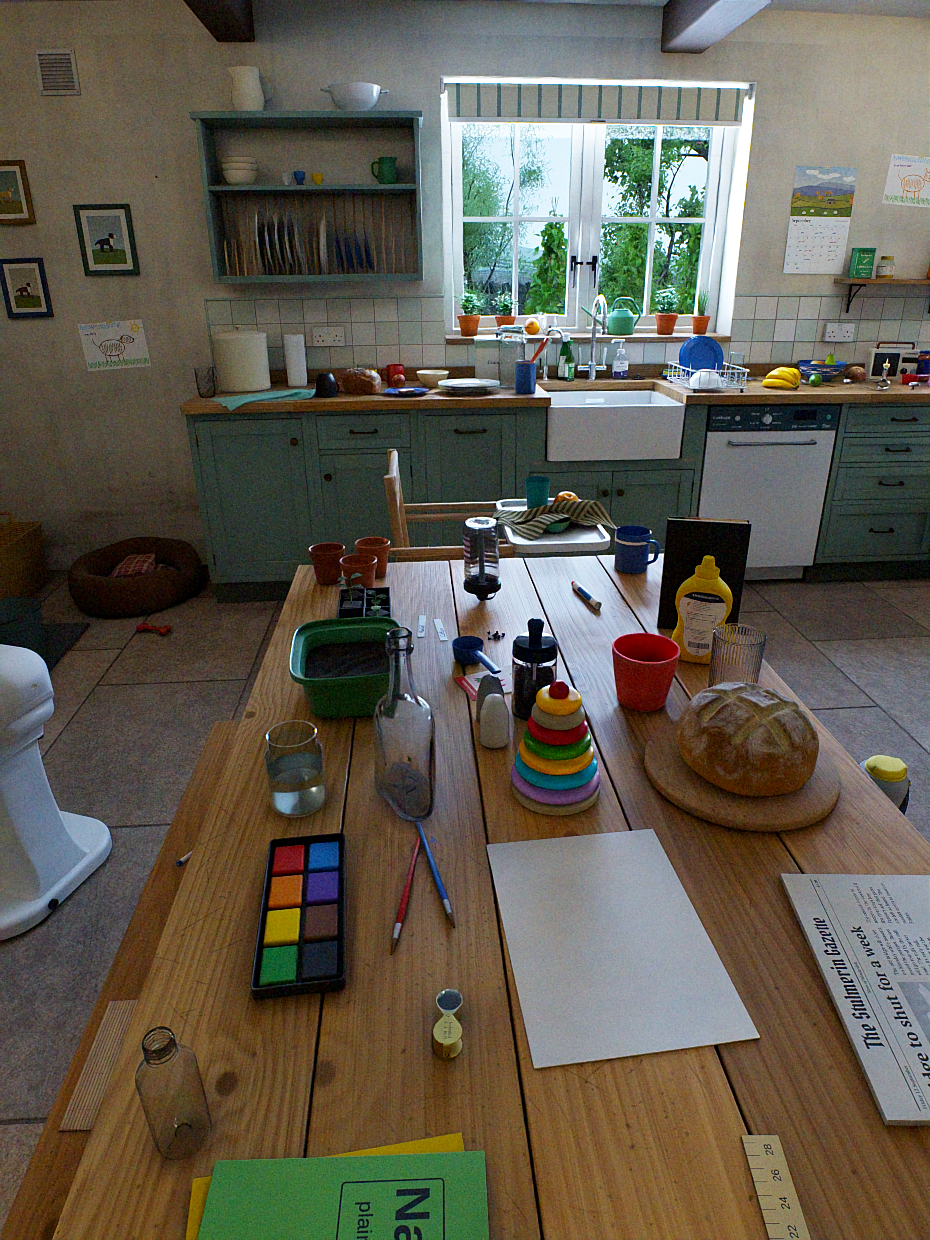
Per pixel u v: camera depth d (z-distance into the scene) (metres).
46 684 1.682
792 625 3.322
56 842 1.872
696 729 1.015
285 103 3.260
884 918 0.817
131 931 1.204
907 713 2.646
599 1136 0.618
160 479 3.864
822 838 0.947
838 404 3.404
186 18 3.108
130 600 3.372
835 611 3.448
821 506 3.556
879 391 3.390
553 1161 0.600
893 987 0.737
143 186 3.344
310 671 1.244
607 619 1.553
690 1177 0.588
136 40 3.124
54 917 1.821
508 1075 0.668
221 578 3.471
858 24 3.294
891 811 0.993
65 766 2.390
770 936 0.808
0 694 1.589
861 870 0.895
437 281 3.596
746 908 0.844
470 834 0.962
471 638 1.407
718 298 3.911
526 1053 0.687
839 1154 0.601
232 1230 0.546
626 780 1.062
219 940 0.807
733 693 1.036
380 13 3.154
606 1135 0.619
